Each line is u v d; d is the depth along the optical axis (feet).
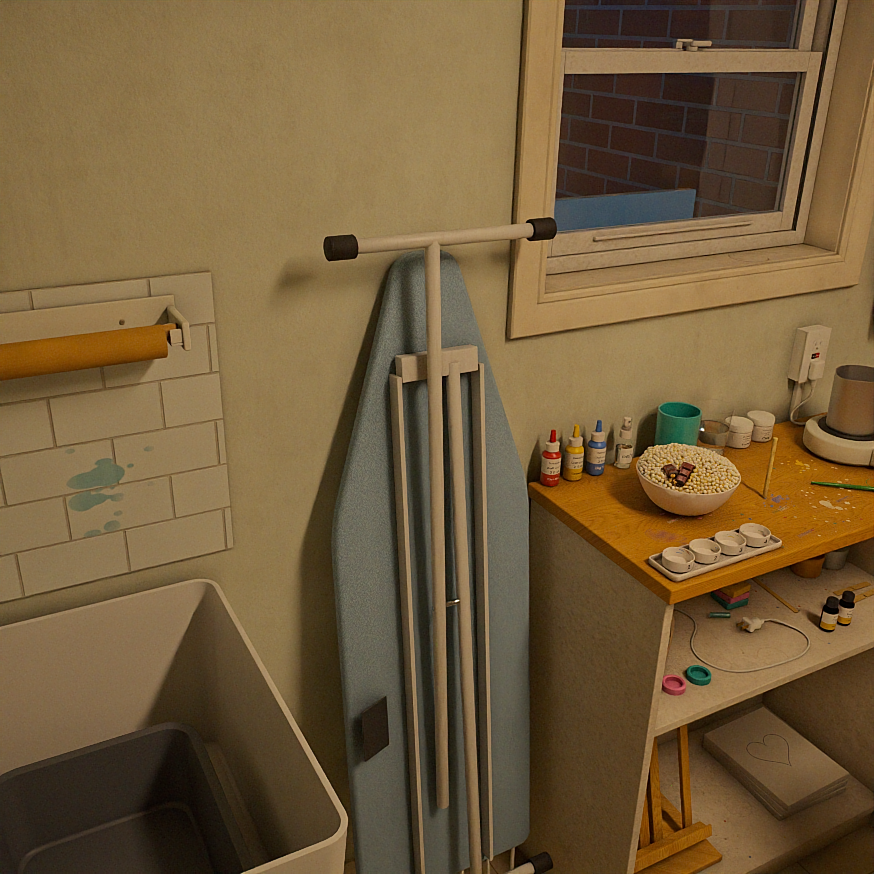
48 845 4.478
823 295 6.416
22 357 3.751
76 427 4.276
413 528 5.109
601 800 5.632
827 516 5.361
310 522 5.112
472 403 5.070
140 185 4.031
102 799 4.553
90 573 4.583
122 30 3.773
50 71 3.708
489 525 5.356
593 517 5.297
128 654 4.755
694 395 6.182
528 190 4.909
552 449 5.536
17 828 4.362
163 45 3.866
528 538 5.532
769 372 6.453
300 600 5.280
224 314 4.430
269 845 4.408
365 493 4.905
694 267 5.831
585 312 5.412
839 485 5.681
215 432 4.620
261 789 4.411
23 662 4.504
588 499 5.495
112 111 3.869
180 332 4.035
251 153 4.204
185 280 4.258
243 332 4.510
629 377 5.839
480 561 5.318
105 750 4.482
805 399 6.547
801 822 6.682
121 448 4.416
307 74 4.190
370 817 5.498
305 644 5.417
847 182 6.124
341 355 4.812
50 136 3.795
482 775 5.809
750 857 6.391
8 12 3.567
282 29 4.066
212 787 4.256
